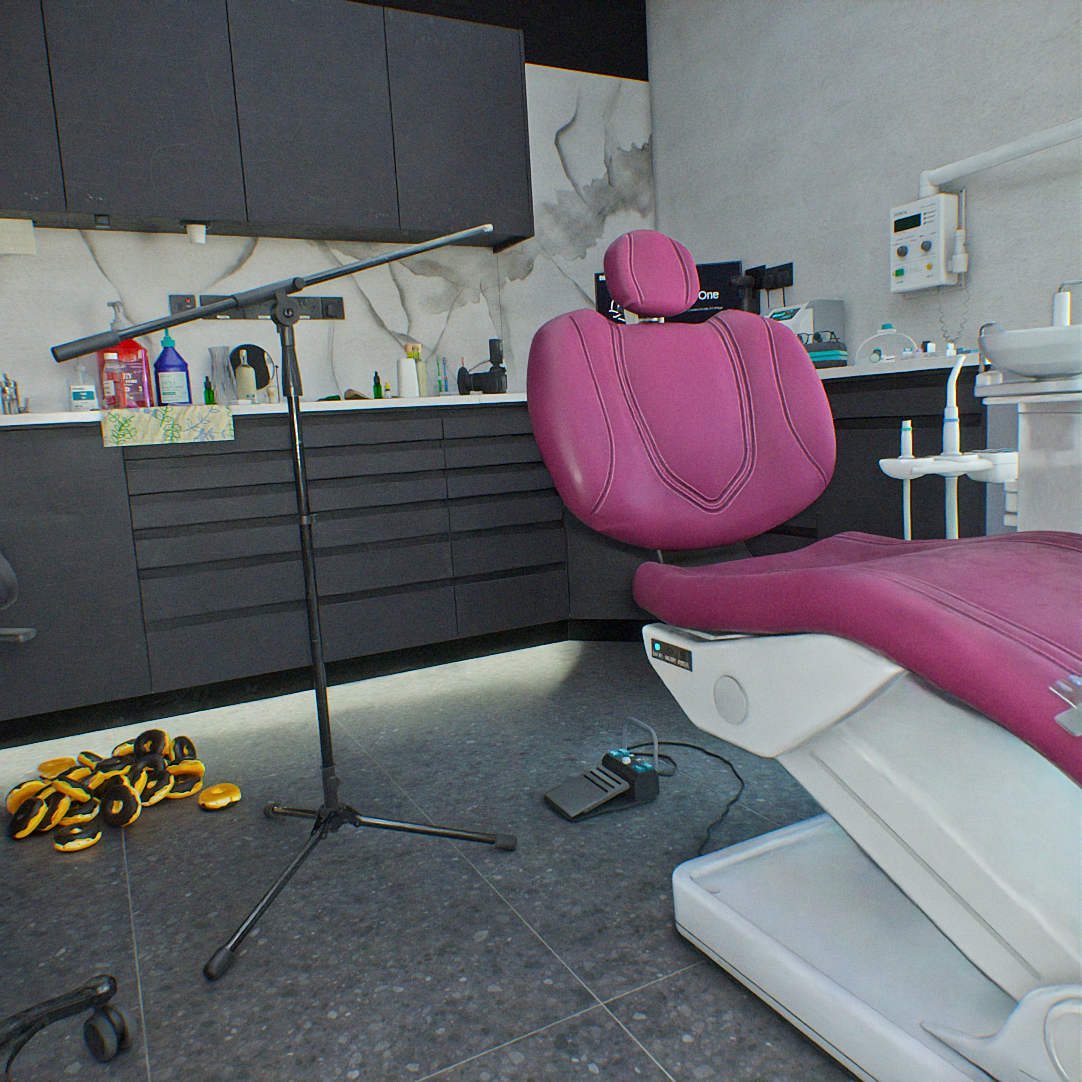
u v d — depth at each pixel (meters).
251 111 2.848
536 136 3.706
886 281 2.934
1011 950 0.981
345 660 2.977
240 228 3.068
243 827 1.933
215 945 1.490
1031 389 1.441
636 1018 1.249
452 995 1.323
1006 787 1.107
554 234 3.787
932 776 1.106
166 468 2.605
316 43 2.923
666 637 1.429
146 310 3.070
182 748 2.260
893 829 1.114
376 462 2.904
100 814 2.047
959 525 2.191
